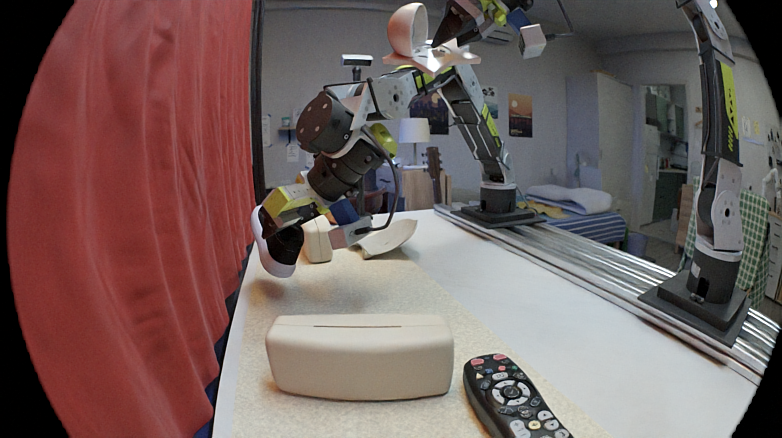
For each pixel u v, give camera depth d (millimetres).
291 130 2770
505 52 3277
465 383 276
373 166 406
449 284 535
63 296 79
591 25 3141
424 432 235
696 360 244
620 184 3648
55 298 72
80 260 98
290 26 2527
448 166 3350
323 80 2757
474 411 257
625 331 347
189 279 271
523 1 319
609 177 3505
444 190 2042
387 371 262
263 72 2559
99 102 126
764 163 1531
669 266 2530
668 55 2674
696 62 2263
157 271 197
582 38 3605
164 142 231
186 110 300
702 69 257
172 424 172
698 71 2285
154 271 194
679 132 4468
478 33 379
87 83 101
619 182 3632
